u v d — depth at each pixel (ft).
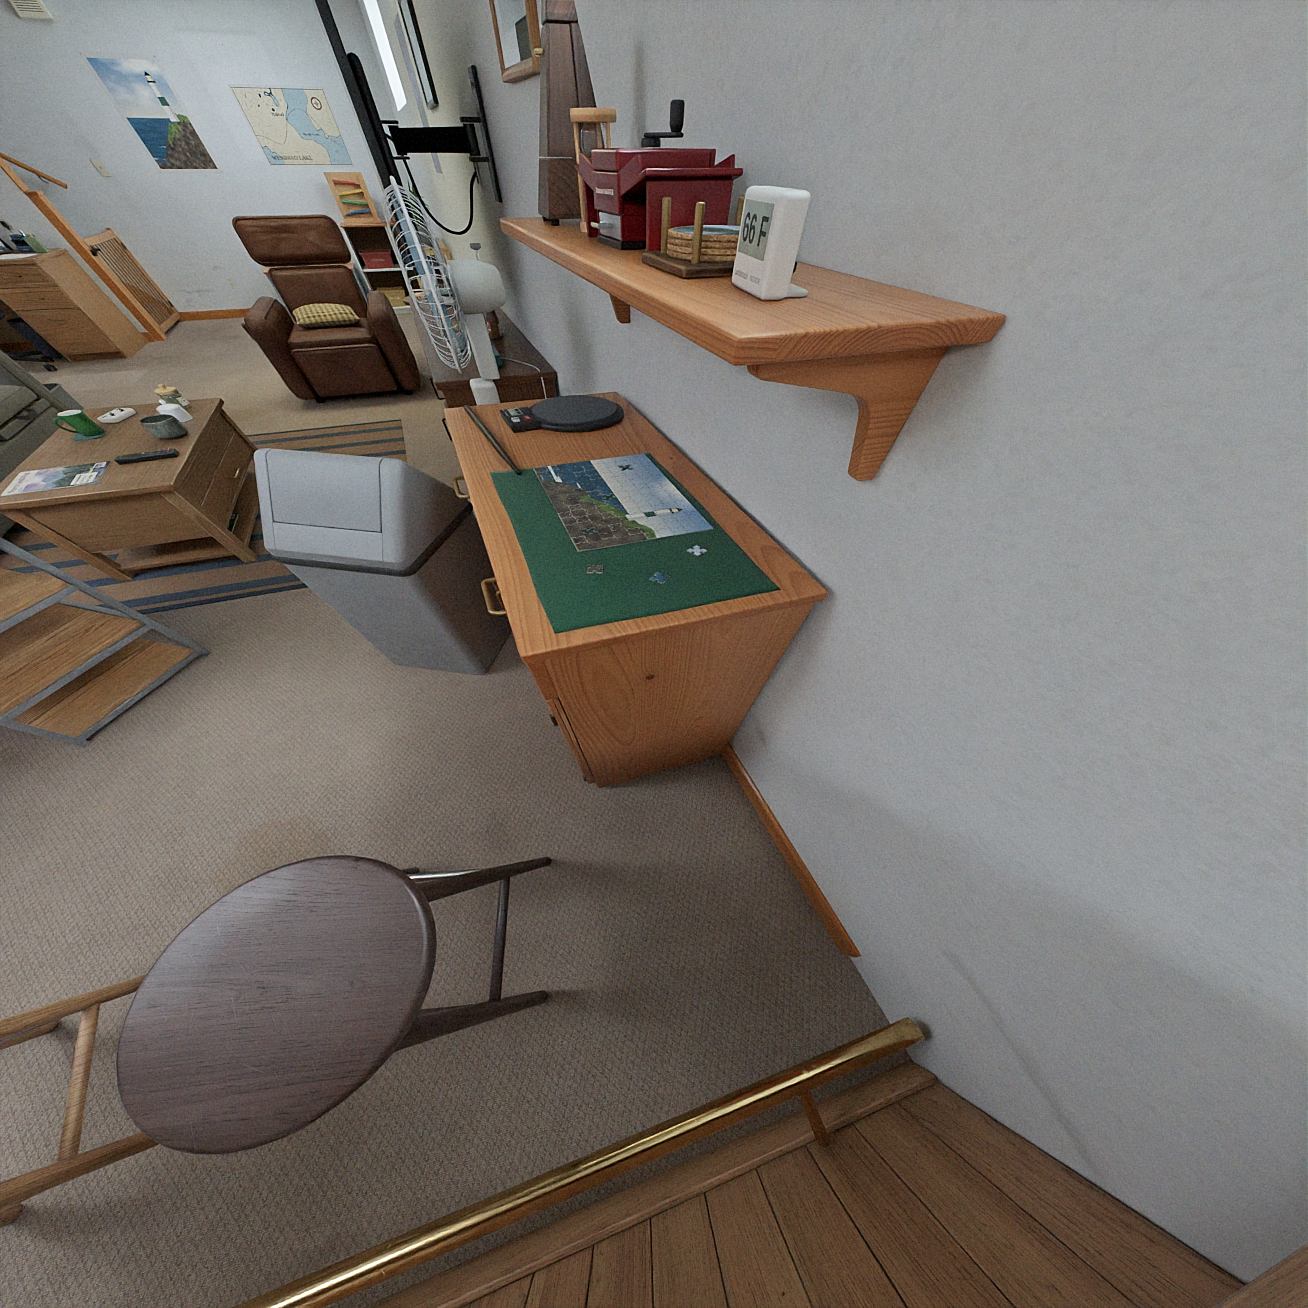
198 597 5.860
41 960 3.247
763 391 1.921
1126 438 0.910
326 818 3.944
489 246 6.506
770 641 2.265
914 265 1.171
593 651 1.840
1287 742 0.851
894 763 1.988
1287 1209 1.139
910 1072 2.766
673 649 2.033
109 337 12.059
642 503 2.344
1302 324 0.682
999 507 1.187
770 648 2.346
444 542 3.690
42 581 3.893
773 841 3.825
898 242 1.188
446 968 3.224
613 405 3.120
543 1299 2.022
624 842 3.815
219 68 11.472
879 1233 1.822
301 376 9.628
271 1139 1.333
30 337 12.110
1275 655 0.826
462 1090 2.805
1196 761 0.990
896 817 2.118
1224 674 0.899
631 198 1.522
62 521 5.227
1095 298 0.880
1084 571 1.060
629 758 3.509
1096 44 0.769
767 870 3.670
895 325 0.962
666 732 3.166
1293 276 0.675
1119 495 0.952
